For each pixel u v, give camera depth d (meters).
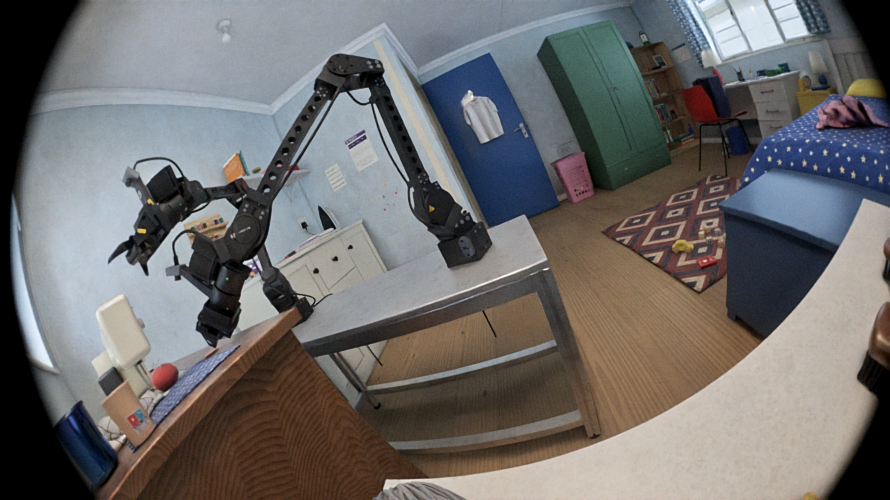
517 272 0.464
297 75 1.778
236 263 0.363
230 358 0.262
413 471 0.448
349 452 0.343
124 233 0.574
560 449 0.613
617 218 1.959
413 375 1.316
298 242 1.920
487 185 3.133
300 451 0.265
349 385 1.235
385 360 1.577
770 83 0.863
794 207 0.313
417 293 0.585
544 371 0.966
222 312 0.341
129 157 0.619
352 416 0.401
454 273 0.601
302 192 2.180
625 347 0.855
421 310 0.512
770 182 0.455
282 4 0.950
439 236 0.660
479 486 0.148
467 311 0.502
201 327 0.303
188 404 0.153
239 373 0.242
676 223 1.391
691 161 2.218
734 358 0.499
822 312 0.071
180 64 0.762
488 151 3.012
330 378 1.139
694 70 2.054
